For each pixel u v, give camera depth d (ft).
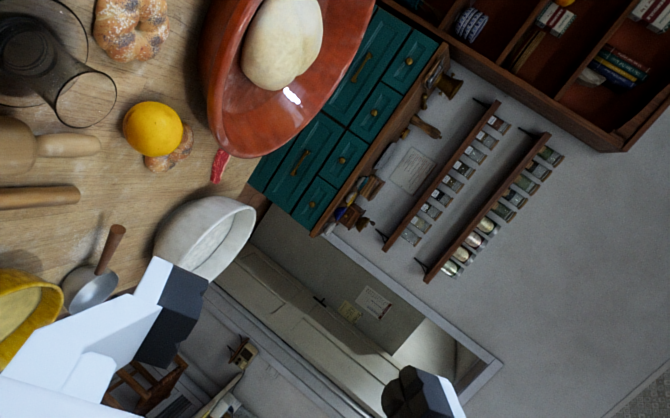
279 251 13.108
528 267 7.129
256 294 10.542
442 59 6.054
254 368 9.350
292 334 9.844
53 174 1.631
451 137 7.258
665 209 6.386
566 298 6.999
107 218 2.104
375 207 7.858
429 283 7.716
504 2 6.693
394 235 7.263
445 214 7.462
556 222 6.899
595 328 6.916
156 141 1.675
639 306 6.668
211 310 9.323
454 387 8.202
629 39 6.226
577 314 6.977
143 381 9.101
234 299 10.781
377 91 6.164
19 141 1.229
